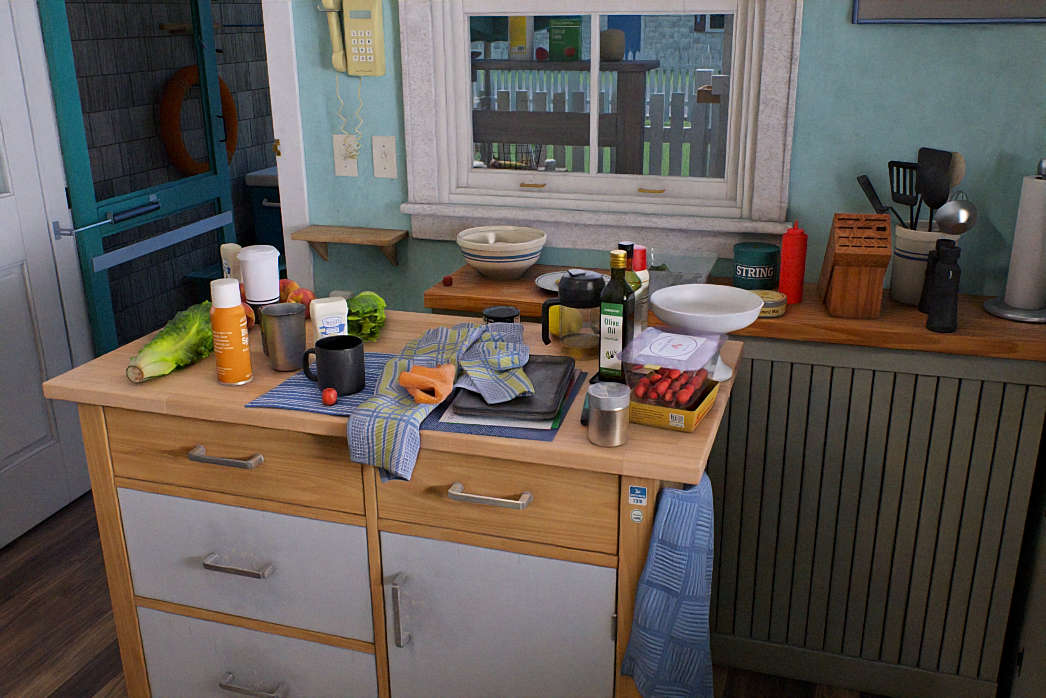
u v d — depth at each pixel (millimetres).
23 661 2522
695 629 1642
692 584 1621
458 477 1707
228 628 1999
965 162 2232
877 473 2197
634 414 1678
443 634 1829
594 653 1736
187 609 2016
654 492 1594
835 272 2122
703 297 1967
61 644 2589
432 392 1760
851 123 2280
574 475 1634
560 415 1711
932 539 2207
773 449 2256
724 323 1780
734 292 1942
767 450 2261
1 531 3028
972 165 2229
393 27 2551
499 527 1714
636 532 1627
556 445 1608
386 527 1788
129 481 1951
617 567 1662
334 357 1788
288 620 1940
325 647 1933
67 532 3147
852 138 2290
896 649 2320
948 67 2181
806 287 2384
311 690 1982
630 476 1597
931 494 2174
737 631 2438
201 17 3809
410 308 2802
